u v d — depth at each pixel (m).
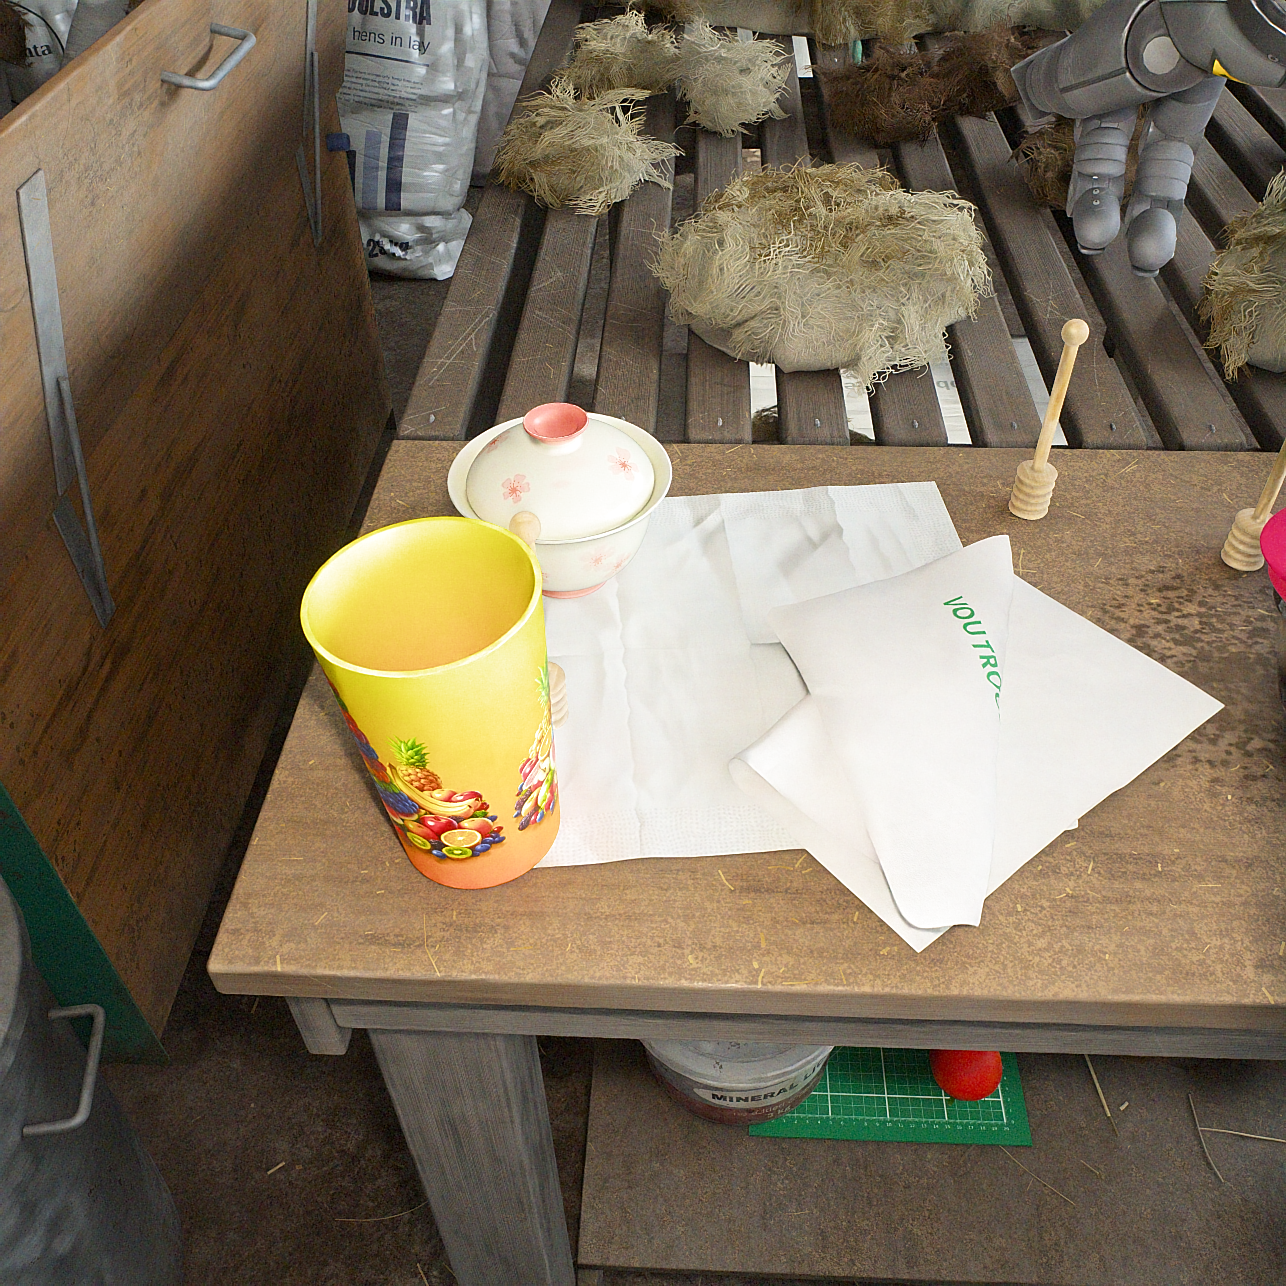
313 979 0.437
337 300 1.806
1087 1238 0.944
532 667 0.397
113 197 0.985
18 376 0.876
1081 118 0.454
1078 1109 1.022
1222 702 0.524
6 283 0.827
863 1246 0.944
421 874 0.465
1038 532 0.613
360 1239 1.147
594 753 0.507
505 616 0.441
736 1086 0.926
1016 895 0.453
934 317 0.723
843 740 0.482
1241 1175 0.977
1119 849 0.467
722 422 0.693
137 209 1.045
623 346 0.759
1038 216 0.890
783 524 0.620
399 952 0.440
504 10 2.630
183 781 1.296
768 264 0.709
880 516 0.623
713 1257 0.940
